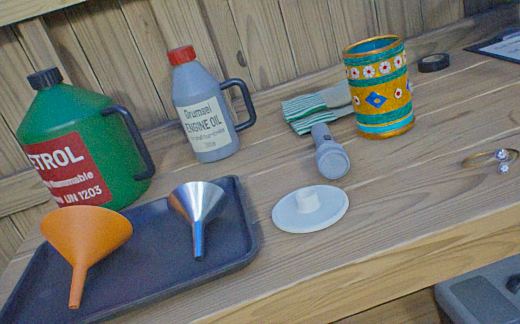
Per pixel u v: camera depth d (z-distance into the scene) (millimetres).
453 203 466
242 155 762
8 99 893
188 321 422
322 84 971
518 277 876
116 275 527
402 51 610
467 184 489
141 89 933
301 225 499
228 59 942
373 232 460
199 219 524
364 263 431
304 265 444
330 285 434
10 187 930
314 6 934
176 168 800
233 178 638
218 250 509
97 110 658
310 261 447
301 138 752
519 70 737
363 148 646
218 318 423
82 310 484
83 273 505
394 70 608
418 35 987
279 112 920
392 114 635
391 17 975
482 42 922
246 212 532
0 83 879
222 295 441
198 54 893
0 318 485
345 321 1151
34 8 768
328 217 498
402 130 645
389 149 619
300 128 754
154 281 492
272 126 853
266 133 828
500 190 463
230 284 452
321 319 501
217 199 541
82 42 876
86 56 896
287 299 431
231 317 426
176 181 743
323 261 441
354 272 434
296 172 639
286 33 953
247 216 522
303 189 534
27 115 655
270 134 816
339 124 758
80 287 494
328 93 823
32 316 503
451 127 624
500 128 580
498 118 607
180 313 436
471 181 492
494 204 445
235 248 502
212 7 895
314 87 970
